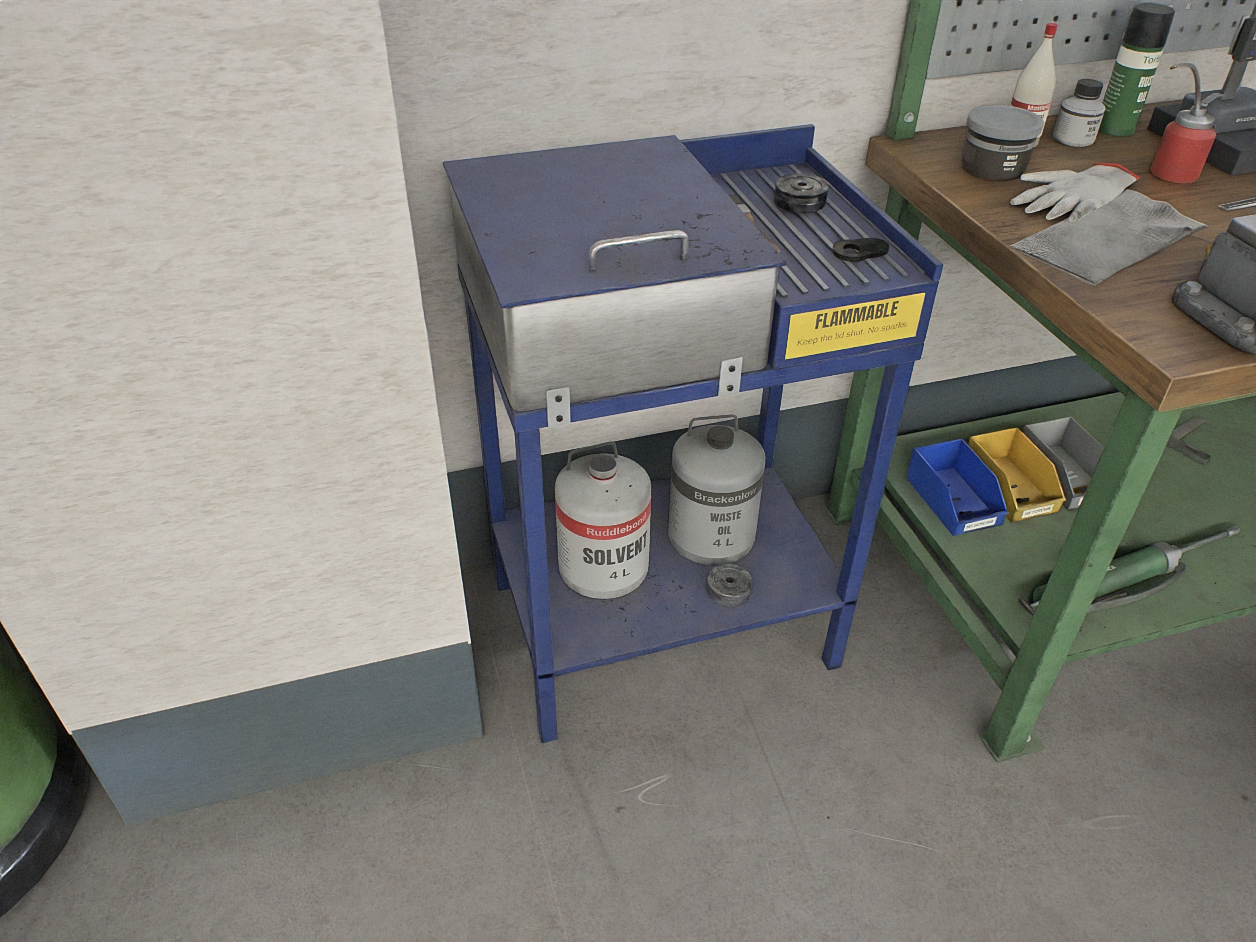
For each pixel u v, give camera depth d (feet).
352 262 3.716
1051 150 5.444
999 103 5.747
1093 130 5.418
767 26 5.046
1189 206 4.928
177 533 4.257
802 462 7.176
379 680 5.234
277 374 3.918
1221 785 5.603
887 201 5.730
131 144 3.232
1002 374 7.216
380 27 3.232
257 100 3.261
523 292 3.878
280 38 3.165
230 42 3.130
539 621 5.090
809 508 7.337
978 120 5.067
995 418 7.215
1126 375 4.022
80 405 3.754
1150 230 4.702
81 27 2.986
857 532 5.429
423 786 5.562
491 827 5.375
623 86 5.020
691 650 6.313
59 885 5.112
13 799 4.843
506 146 5.037
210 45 3.119
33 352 3.571
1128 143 5.526
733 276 4.068
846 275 4.448
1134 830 5.389
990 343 6.977
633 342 4.129
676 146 4.974
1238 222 4.004
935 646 6.352
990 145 5.024
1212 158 5.296
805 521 6.300
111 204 3.331
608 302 3.967
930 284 4.412
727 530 5.790
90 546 4.168
